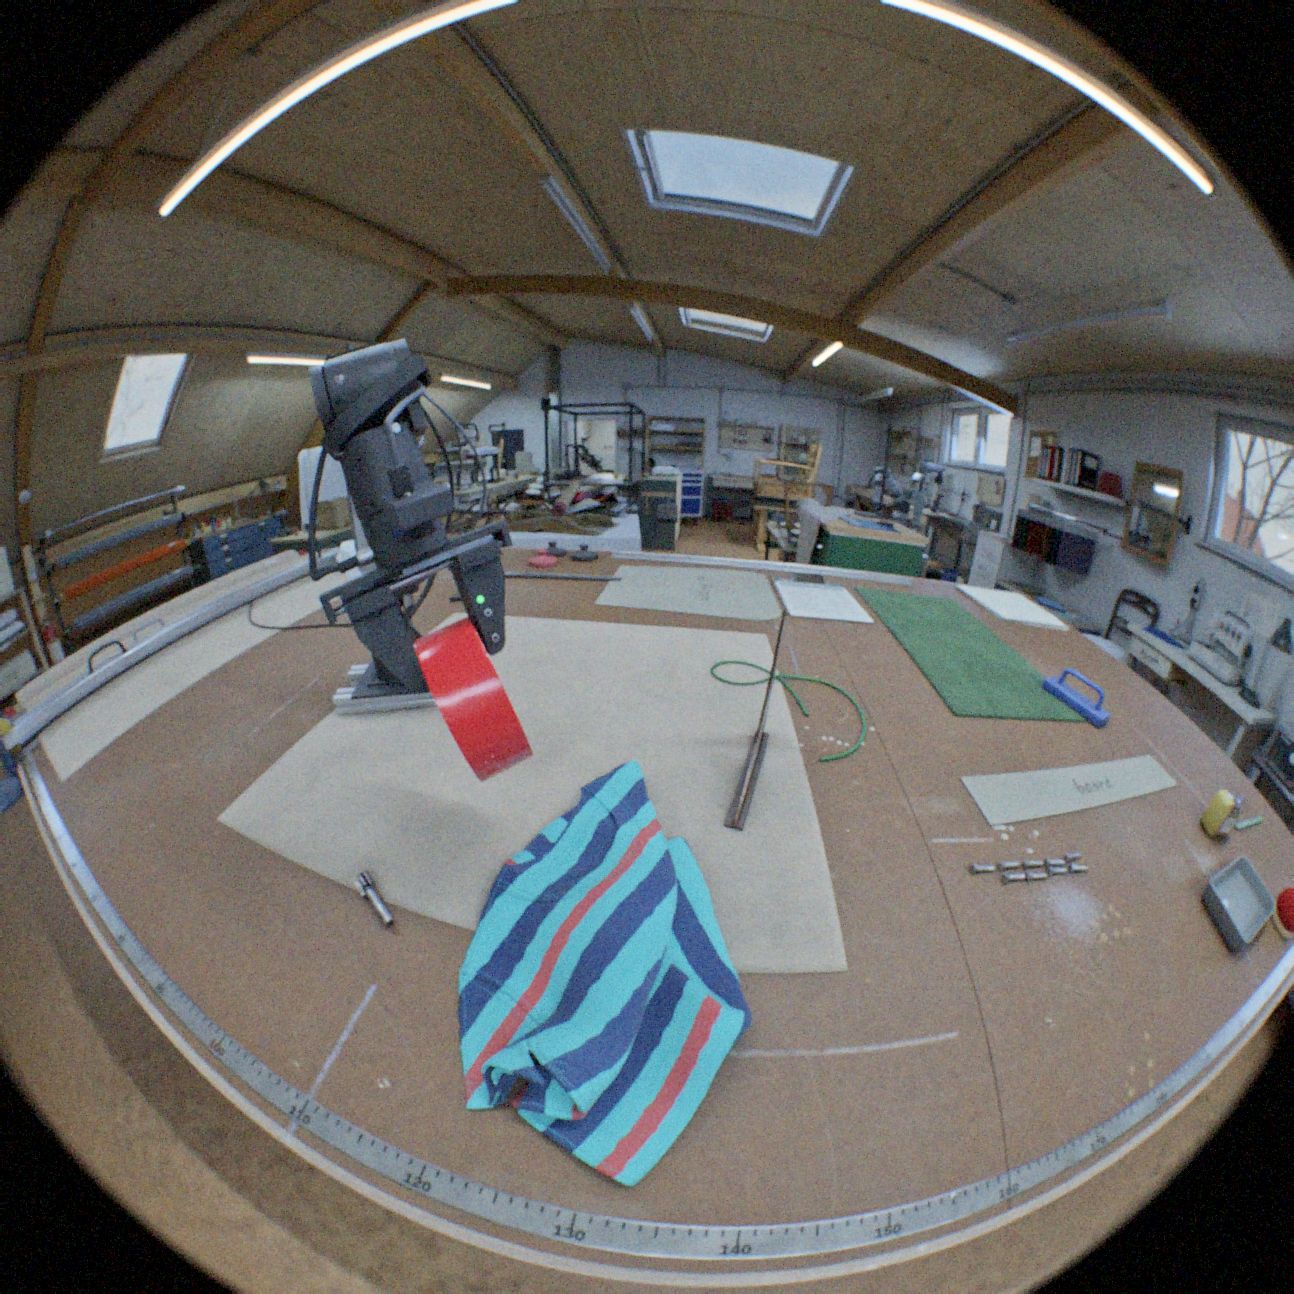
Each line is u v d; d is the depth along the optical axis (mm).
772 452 7208
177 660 710
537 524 2725
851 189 1343
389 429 200
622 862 357
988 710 603
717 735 577
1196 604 1156
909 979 254
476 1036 226
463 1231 89
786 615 985
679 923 319
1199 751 388
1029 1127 95
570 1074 186
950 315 2320
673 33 543
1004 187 722
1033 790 423
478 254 3095
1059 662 766
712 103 953
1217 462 867
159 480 2585
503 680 701
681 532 6465
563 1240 94
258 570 1463
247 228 1355
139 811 327
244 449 3482
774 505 5306
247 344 2219
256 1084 135
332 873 340
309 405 3835
